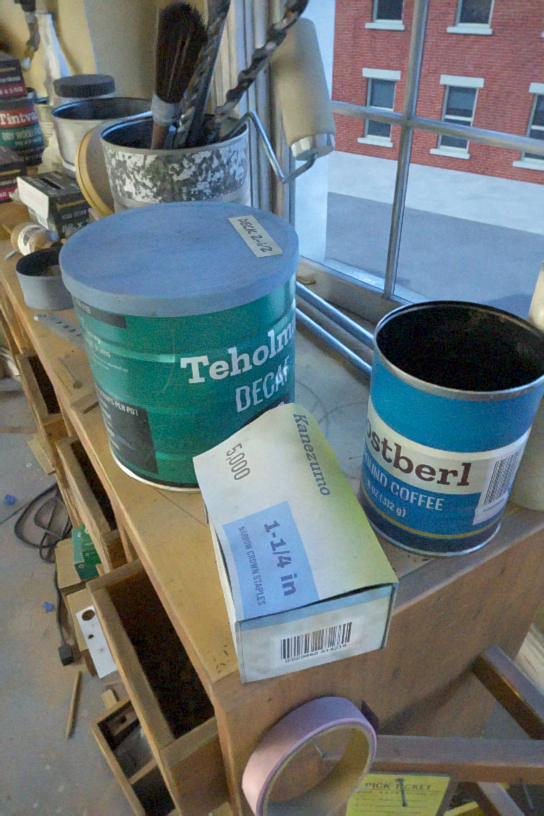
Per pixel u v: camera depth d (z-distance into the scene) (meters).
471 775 0.451
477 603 0.434
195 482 0.442
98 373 0.414
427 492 0.363
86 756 1.339
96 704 1.430
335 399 0.538
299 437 0.363
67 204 0.826
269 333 0.395
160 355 0.373
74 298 0.388
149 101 0.920
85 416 0.526
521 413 0.328
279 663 0.328
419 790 0.464
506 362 0.392
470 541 0.391
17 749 1.353
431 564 0.394
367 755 0.386
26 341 0.782
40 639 1.567
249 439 0.372
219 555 0.334
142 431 0.419
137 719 1.250
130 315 0.357
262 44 1.379
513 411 0.324
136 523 0.428
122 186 0.616
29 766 1.325
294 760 0.415
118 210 0.649
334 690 0.383
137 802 1.114
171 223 0.436
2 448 2.170
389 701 0.452
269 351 0.402
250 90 1.429
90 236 0.421
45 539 1.832
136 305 0.348
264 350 0.397
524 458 0.408
